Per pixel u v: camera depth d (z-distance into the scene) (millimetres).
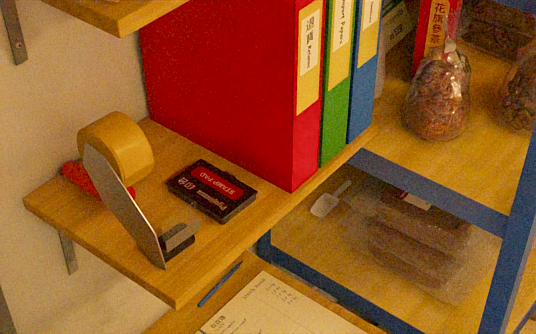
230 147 1119
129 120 957
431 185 1263
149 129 1196
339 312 1514
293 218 1705
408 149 1315
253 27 958
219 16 987
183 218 1053
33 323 1219
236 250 1015
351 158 1350
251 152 1094
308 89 1001
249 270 1594
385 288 1558
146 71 1152
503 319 1318
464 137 1338
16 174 1060
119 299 1377
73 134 1114
